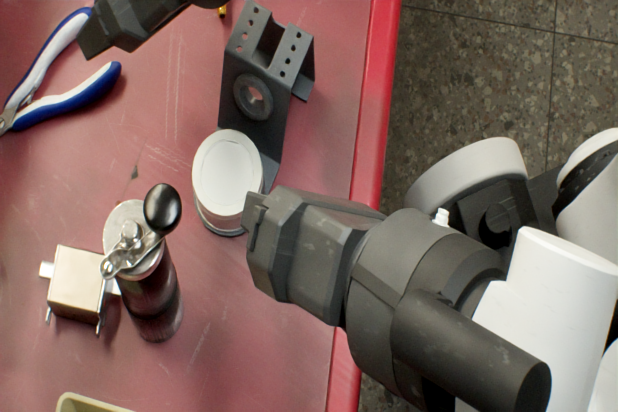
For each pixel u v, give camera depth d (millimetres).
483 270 783
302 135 1241
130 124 1248
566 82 2178
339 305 834
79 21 1257
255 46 1178
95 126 1248
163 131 1245
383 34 1268
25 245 1216
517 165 1961
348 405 1169
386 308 791
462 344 722
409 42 2204
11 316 1198
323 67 1259
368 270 806
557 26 2207
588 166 1461
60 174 1235
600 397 825
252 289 1200
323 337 1186
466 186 1921
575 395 736
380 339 796
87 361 1185
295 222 846
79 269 1178
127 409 1172
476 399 714
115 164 1237
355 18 1273
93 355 1186
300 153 1236
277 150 1219
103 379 1180
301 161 1233
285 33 1181
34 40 1275
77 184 1232
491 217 1851
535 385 703
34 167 1238
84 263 1179
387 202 2127
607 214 1415
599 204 1424
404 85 2182
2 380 1181
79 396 1151
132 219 1043
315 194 881
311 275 837
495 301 751
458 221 1895
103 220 1222
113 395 1175
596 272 727
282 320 1192
